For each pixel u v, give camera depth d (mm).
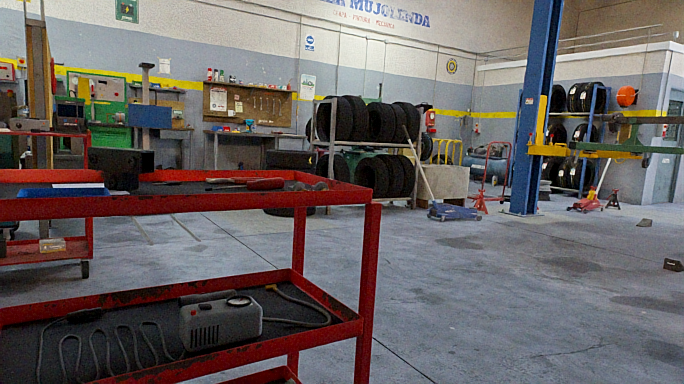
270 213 4747
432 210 5087
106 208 717
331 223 4532
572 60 8481
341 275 2910
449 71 9867
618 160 7823
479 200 5737
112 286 2500
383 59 8839
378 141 5310
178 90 6629
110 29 6225
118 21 6263
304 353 1873
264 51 7471
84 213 701
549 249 3996
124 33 6322
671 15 10372
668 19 10420
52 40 5895
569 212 6268
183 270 2830
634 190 7621
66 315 1071
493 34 10463
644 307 2694
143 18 6424
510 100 9640
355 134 5004
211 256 3161
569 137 8549
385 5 8676
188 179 1186
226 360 872
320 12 7934
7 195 827
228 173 1244
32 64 2804
